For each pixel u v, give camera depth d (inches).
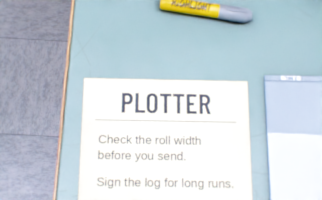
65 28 66.86
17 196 60.86
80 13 28.96
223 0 29.51
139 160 26.80
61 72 65.22
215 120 27.54
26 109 63.75
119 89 27.81
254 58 28.62
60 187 26.31
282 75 28.41
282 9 29.49
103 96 27.68
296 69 28.53
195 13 28.71
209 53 28.60
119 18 28.96
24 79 64.78
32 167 61.85
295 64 28.61
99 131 27.15
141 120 27.39
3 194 60.86
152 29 28.86
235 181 26.70
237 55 28.63
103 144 26.97
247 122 27.57
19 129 63.04
